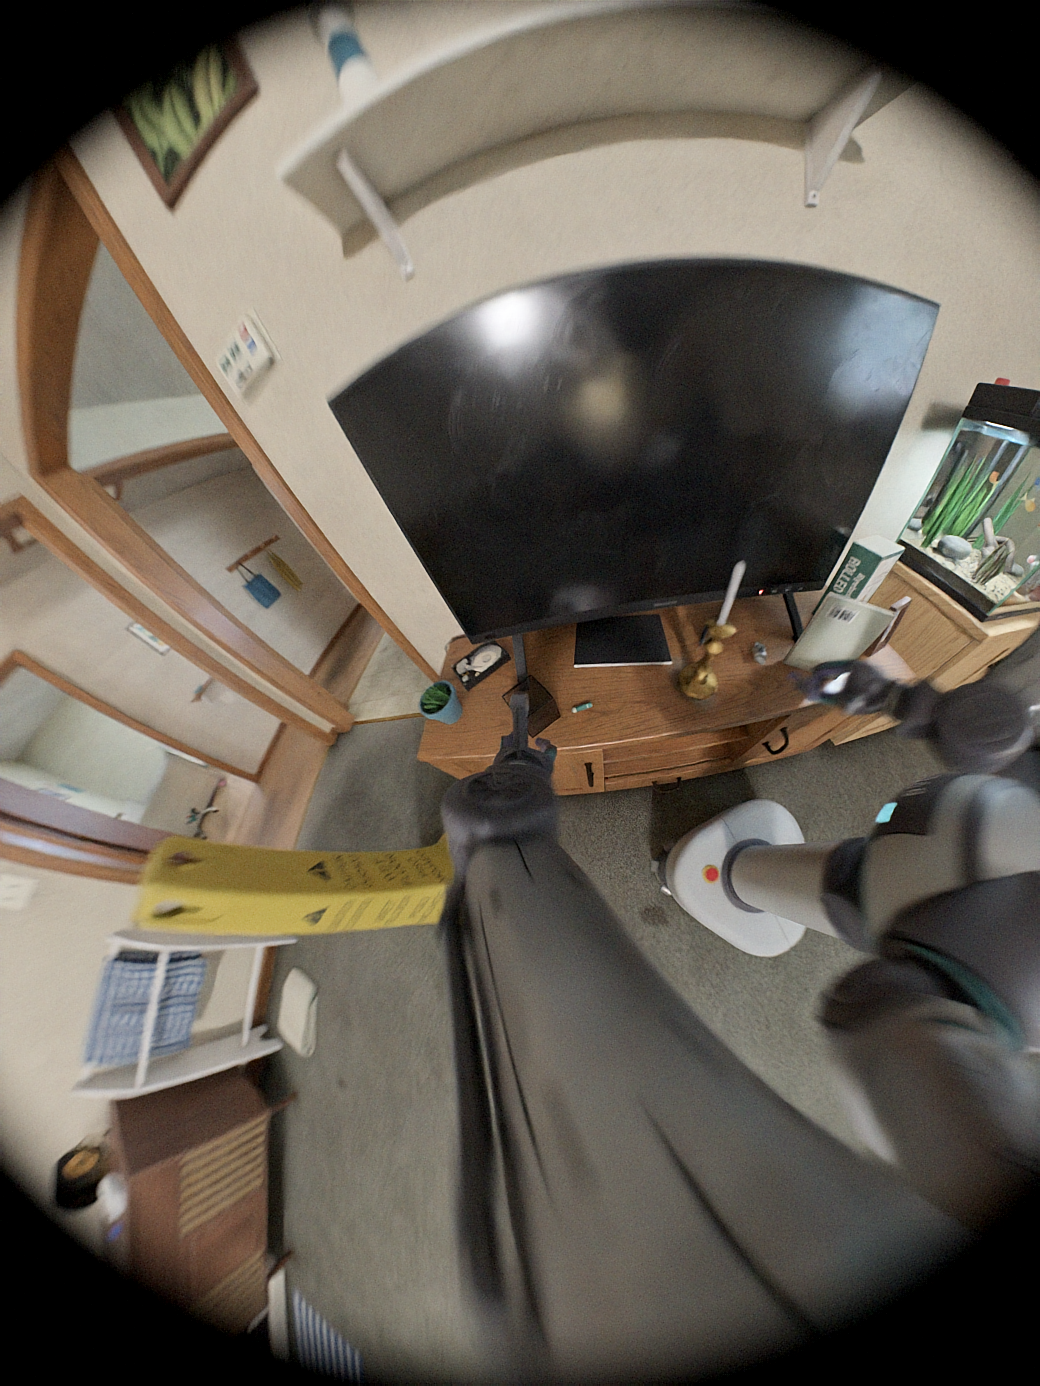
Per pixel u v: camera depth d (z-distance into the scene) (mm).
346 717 1539
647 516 334
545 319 131
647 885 635
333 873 365
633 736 427
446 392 196
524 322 134
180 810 1322
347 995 527
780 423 172
